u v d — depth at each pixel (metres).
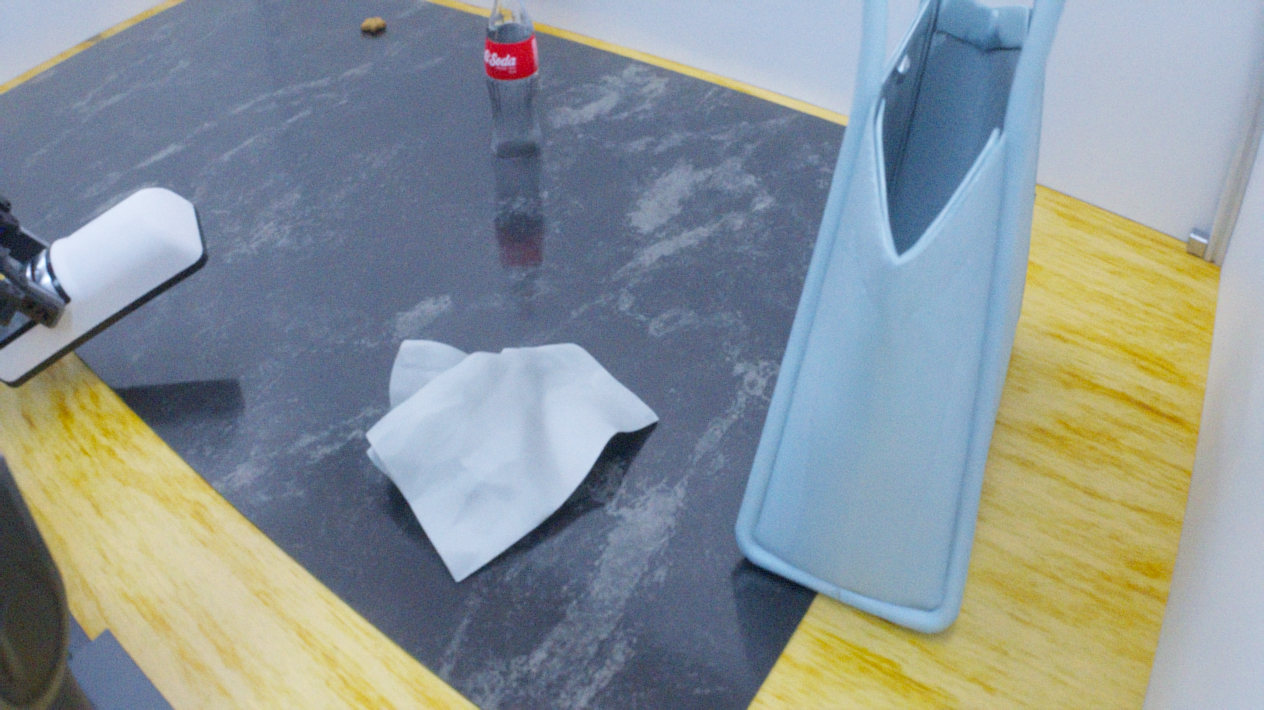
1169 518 0.579
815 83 1.019
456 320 0.718
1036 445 0.633
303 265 0.770
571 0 1.158
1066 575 0.546
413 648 0.496
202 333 0.696
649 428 0.635
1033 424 0.650
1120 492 0.598
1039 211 0.879
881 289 0.397
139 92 1.053
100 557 0.525
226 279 0.752
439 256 0.784
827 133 0.975
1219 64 0.758
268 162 0.908
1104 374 0.694
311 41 1.157
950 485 0.470
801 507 0.505
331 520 0.562
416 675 0.486
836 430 0.459
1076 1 0.816
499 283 0.756
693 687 0.486
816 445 0.477
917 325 0.408
